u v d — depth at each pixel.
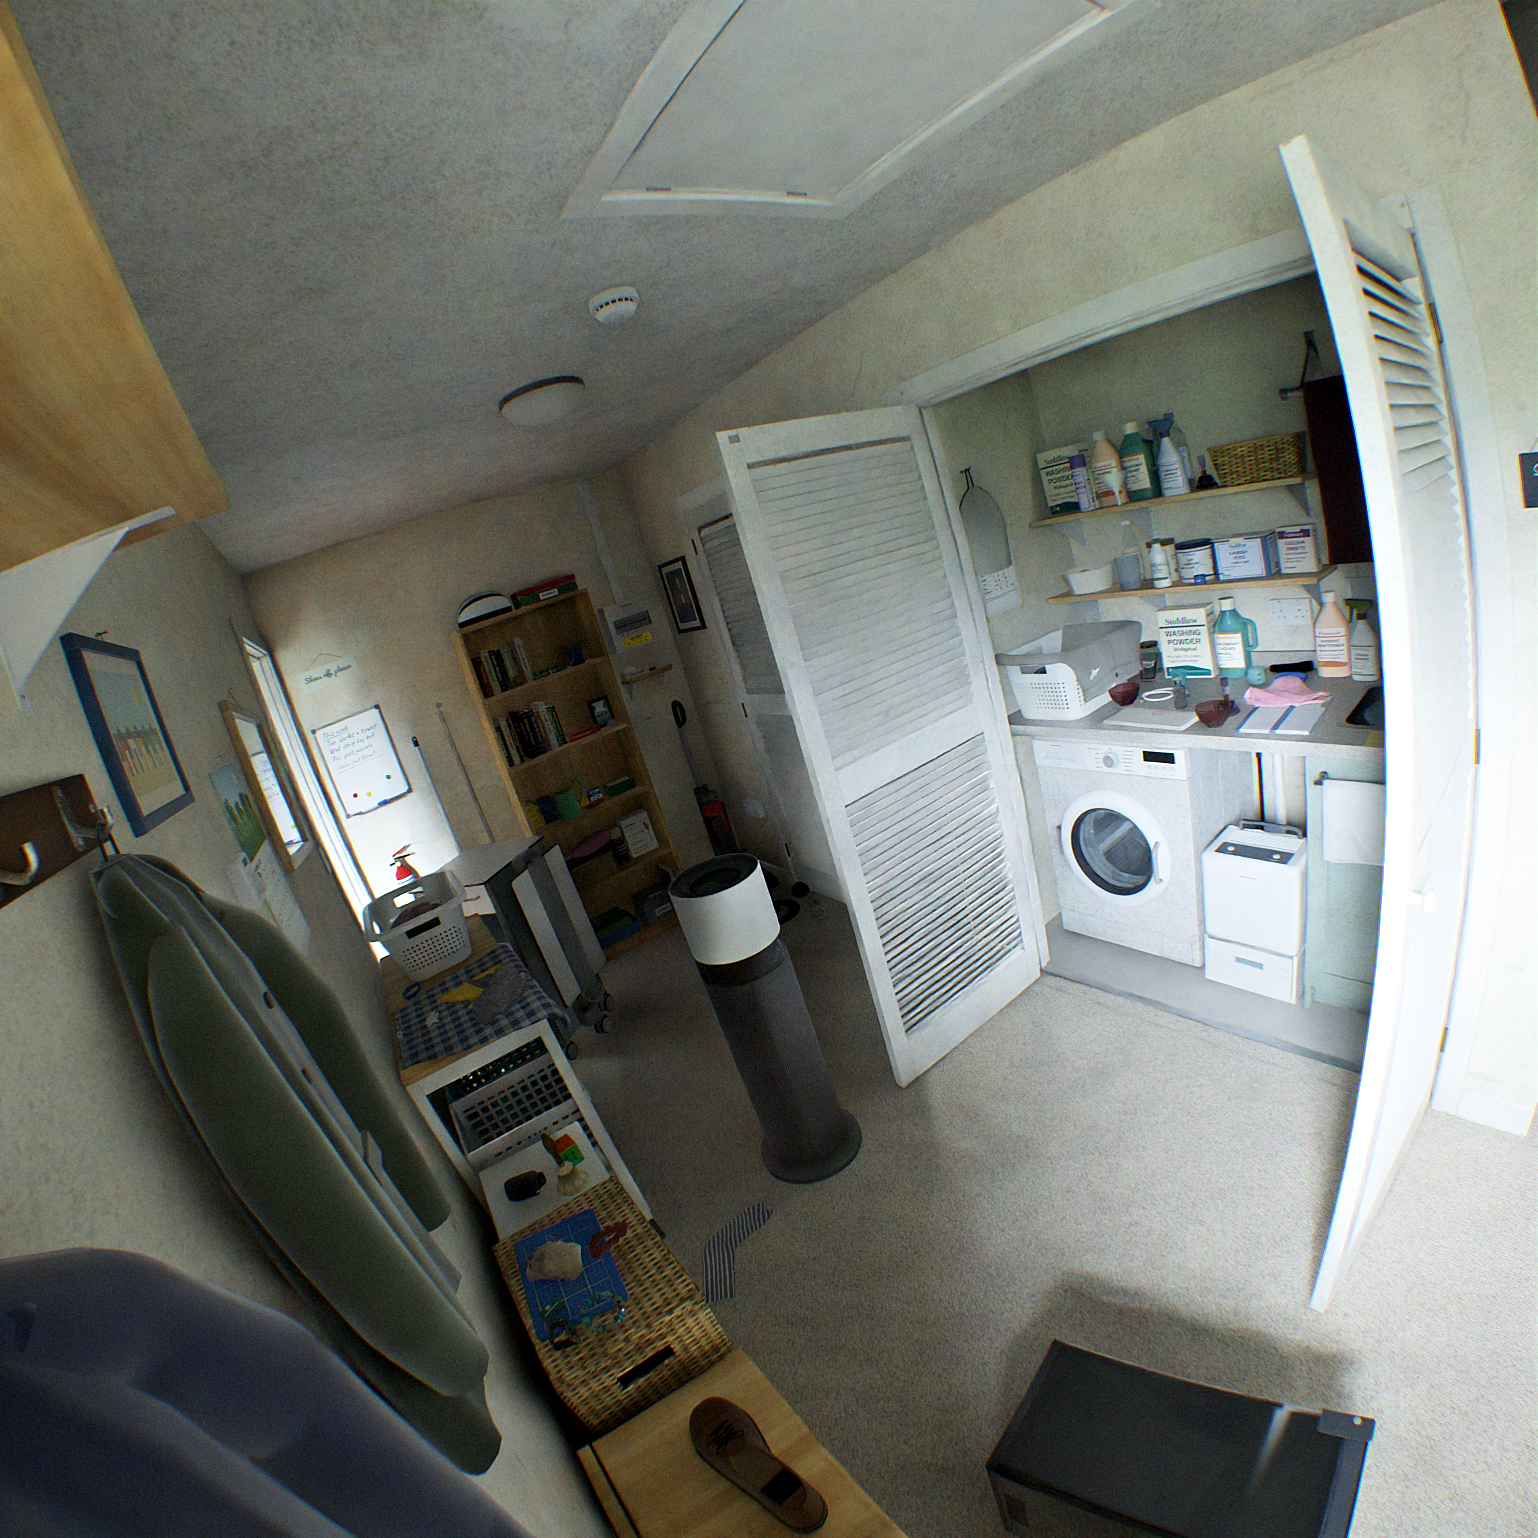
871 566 1.982
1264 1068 1.765
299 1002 0.666
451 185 0.876
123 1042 0.441
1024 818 2.457
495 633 3.422
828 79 0.863
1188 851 2.137
